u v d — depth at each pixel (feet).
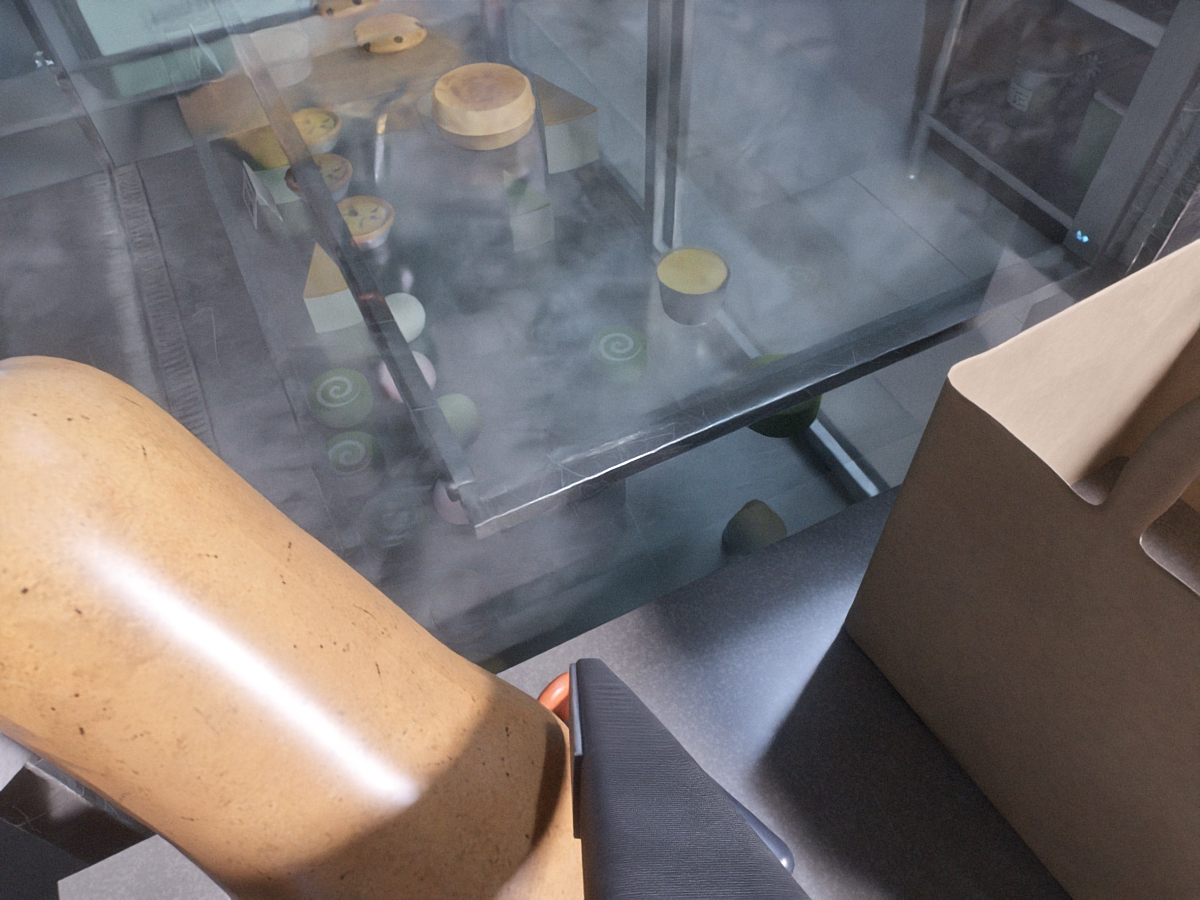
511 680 1.518
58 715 0.367
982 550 1.127
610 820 0.348
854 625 1.509
